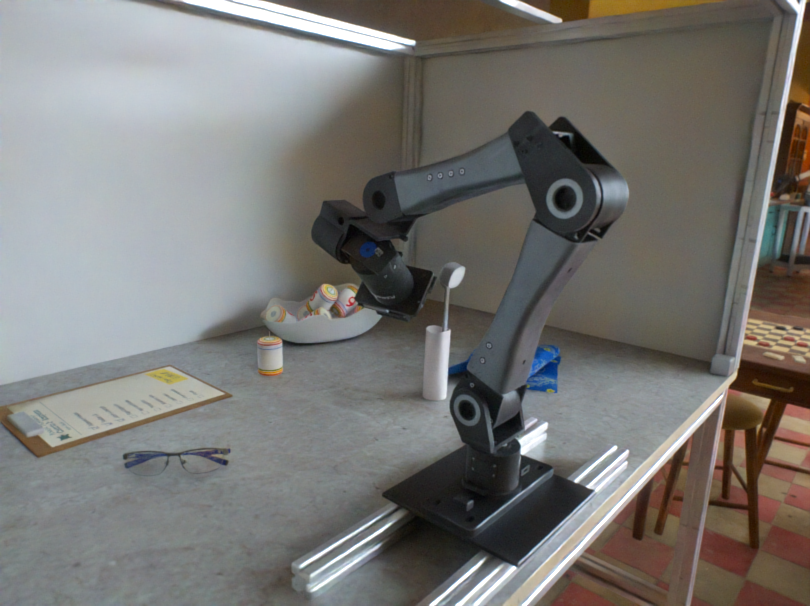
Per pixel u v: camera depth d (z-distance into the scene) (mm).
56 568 624
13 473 801
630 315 1457
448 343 1067
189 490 774
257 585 608
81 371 1171
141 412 987
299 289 1589
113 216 1188
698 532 1382
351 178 1658
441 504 679
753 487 2017
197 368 1207
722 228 1292
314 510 739
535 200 580
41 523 697
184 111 1259
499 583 607
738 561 1972
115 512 722
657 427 1007
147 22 1170
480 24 4656
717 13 1206
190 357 1270
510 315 634
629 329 1464
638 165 1386
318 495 772
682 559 1428
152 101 1205
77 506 732
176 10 1208
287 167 1486
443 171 658
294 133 1483
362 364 1262
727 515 2230
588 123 1446
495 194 1650
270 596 594
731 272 1259
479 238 1709
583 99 1445
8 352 1092
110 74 1136
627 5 4292
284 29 1400
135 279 1246
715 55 1247
